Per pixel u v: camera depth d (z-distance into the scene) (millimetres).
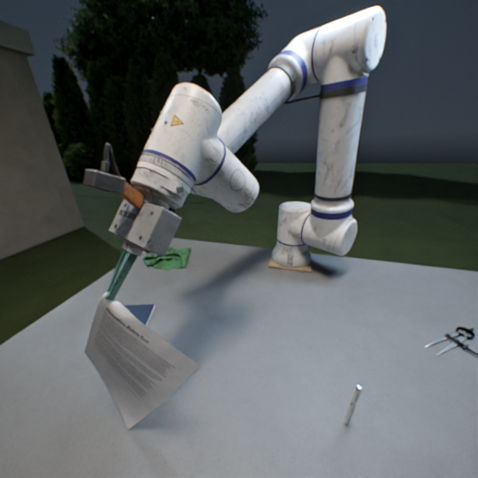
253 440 486
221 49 8961
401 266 1102
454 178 7703
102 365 511
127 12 9217
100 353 486
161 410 545
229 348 701
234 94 7820
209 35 8435
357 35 571
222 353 685
